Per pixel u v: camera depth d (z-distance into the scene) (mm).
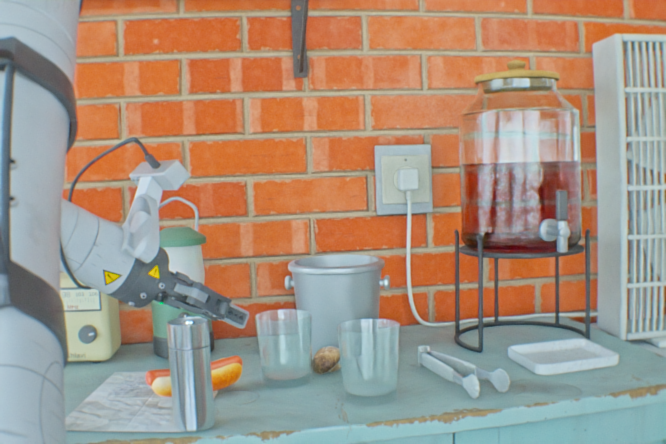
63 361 328
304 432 759
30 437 258
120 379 957
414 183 1192
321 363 955
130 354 1103
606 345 1040
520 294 1285
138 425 775
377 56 1215
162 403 852
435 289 1262
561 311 1301
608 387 843
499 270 1275
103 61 1146
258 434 752
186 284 780
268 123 1194
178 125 1170
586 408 812
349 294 1038
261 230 1203
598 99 1143
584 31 1274
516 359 974
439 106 1239
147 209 747
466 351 1056
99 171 1154
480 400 829
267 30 1183
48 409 276
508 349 1002
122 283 741
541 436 818
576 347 1025
